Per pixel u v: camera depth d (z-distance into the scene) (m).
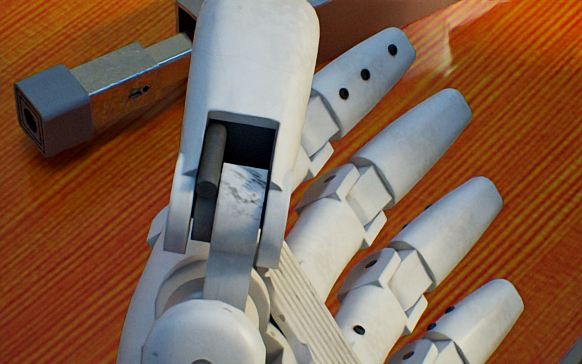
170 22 0.667
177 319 0.249
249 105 0.258
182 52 0.620
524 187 0.611
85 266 0.581
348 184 0.369
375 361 0.353
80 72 0.609
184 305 0.252
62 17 0.668
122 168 0.613
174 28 0.665
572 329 0.567
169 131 0.626
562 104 0.641
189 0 0.629
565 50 0.661
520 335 0.565
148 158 0.617
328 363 0.283
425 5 0.668
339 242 0.358
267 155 0.262
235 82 0.259
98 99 0.604
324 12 0.635
